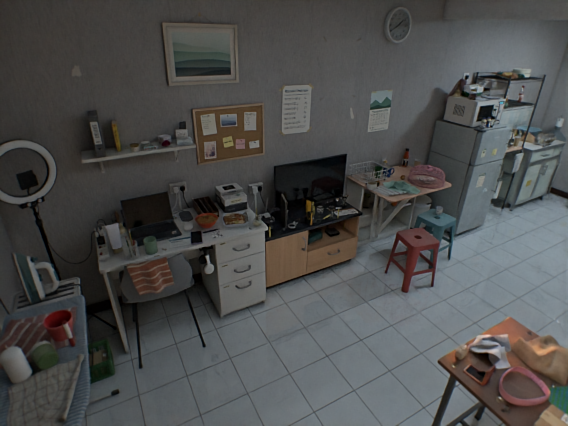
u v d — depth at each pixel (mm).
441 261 3456
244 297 2725
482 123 3411
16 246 2292
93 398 2113
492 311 2842
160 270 2062
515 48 3955
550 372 1453
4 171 2091
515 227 4081
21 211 2224
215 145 2674
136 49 2171
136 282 2034
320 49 2783
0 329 1729
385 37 3034
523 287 3115
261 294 2801
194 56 2343
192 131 2557
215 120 2596
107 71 2144
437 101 3681
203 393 2166
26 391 1264
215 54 2403
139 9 2091
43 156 1978
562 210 4498
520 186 4290
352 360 2405
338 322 2718
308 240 3111
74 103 2128
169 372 2293
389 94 3321
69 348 1446
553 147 4291
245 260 2577
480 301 2948
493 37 3701
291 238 2884
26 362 1307
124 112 2286
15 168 2113
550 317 2784
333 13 2709
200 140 2603
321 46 2776
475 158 3432
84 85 2115
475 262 3448
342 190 3289
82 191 2357
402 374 2309
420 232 3075
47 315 1606
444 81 3610
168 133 2480
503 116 4381
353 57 2961
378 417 2046
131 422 1990
